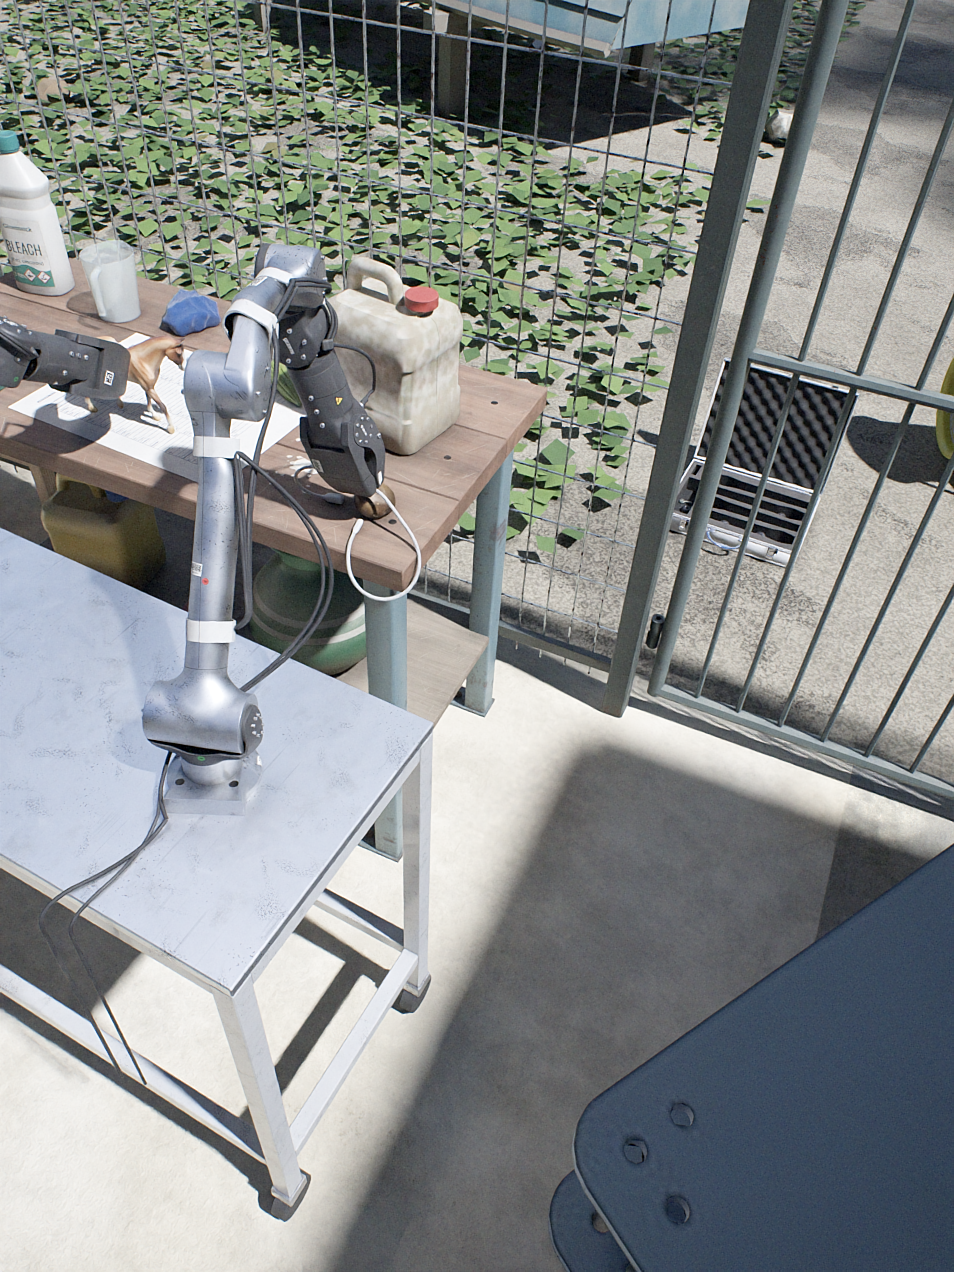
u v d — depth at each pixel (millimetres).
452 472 1489
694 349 1569
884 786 2104
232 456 981
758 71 1286
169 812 1078
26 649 1247
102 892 1007
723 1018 1371
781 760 2142
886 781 2114
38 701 1186
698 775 2101
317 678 1234
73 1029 1449
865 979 1423
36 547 1389
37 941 1761
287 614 1766
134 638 1269
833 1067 1329
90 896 1003
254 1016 1019
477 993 1730
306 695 1213
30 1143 1523
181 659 1247
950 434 2968
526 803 2028
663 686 2154
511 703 2224
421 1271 1425
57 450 1482
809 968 1431
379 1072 1624
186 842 1054
